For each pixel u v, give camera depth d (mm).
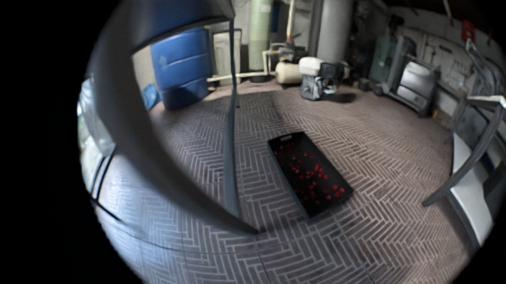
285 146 757
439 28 890
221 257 238
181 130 755
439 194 319
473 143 616
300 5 1588
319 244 343
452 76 1102
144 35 200
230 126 530
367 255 277
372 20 2104
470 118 678
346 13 1153
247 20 1500
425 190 488
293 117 1034
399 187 542
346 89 1834
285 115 1047
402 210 422
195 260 178
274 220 417
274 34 1836
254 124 912
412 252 209
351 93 1710
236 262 240
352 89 1888
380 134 958
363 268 229
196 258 188
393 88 2191
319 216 445
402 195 496
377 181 589
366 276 193
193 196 97
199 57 947
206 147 673
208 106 1080
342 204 490
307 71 1226
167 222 249
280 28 1796
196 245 237
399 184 559
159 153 61
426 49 1506
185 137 705
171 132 715
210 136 755
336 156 733
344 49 1523
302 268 258
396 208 439
